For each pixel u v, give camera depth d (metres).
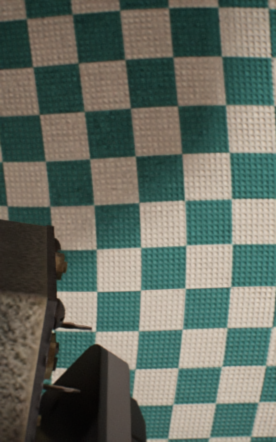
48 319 0.104
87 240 0.206
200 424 0.220
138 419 0.131
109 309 0.212
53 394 0.138
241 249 0.199
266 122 0.187
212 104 0.188
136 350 0.215
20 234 0.128
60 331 0.216
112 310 0.212
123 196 0.200
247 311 0.205
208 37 0.182
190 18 0.181
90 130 0.195
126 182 0.198
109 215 0.202
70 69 0.190
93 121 0.194
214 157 0.192
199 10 0.180
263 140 0.189
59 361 0.220
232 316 0.206
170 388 0.217
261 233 0.197
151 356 0.215
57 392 0.137
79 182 0.200
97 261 0.207
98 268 0.208
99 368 0.127
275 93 0.184
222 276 0.203
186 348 0.212
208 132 0.190
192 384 0.216
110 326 0.213
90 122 0.194
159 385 0.217
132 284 0.208
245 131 0.189
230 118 0.188
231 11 0.179
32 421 0.108
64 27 0.187
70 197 0.202
